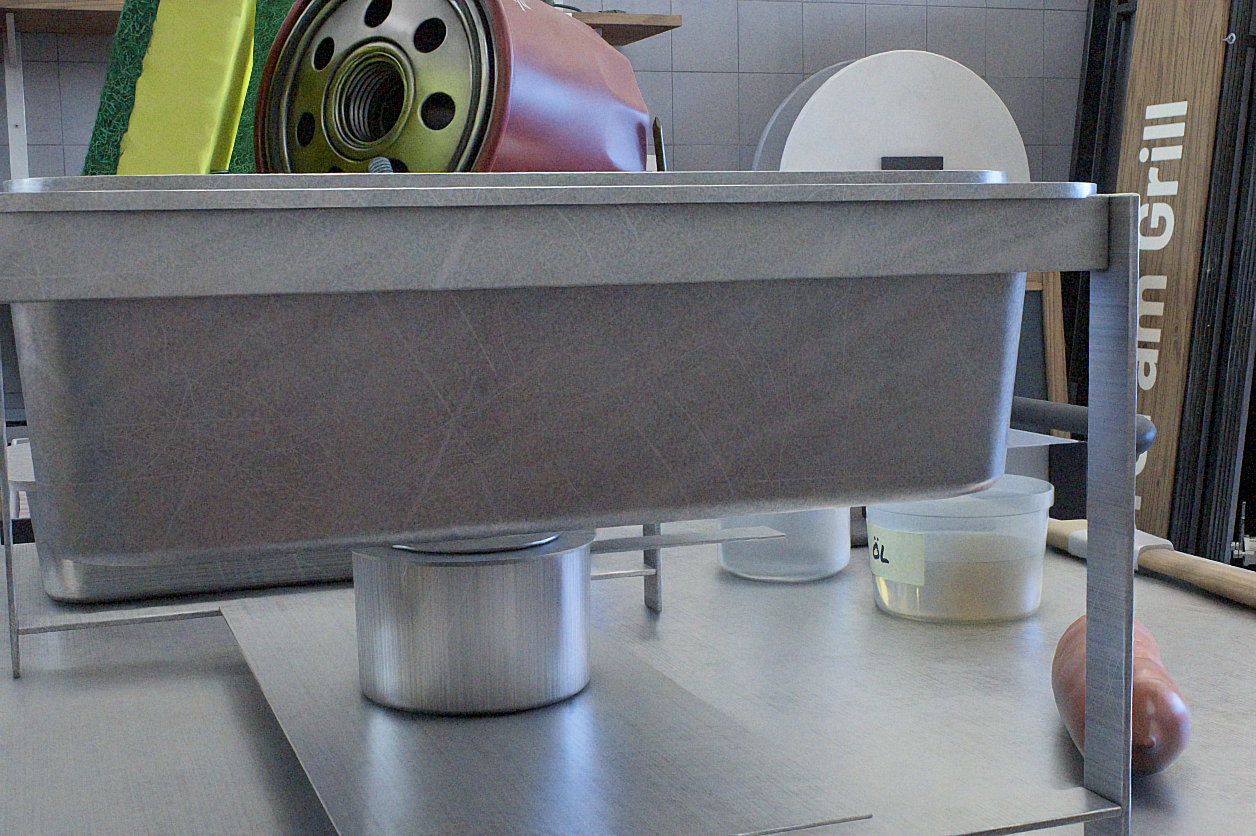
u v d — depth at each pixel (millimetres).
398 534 391
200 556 376
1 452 663
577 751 492
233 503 375
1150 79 3475
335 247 362
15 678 674
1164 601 771
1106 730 445
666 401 408
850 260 406
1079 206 427
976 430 440
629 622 750
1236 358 3322
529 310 391
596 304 397
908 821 432
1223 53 3289
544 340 394
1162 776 526
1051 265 426
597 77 496
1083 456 1314
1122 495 433
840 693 628
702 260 392
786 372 418
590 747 495
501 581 524
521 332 391
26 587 855
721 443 415
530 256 378
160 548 371
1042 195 417
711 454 414
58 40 3003
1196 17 3349
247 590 836
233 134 532
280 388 374
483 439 393
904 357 429
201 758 564
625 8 3369
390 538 391
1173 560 811
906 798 510
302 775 544
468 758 487
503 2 468
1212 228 3311
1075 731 523
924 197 405
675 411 409
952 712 600
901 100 3419
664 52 3407
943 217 414
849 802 443
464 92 462
